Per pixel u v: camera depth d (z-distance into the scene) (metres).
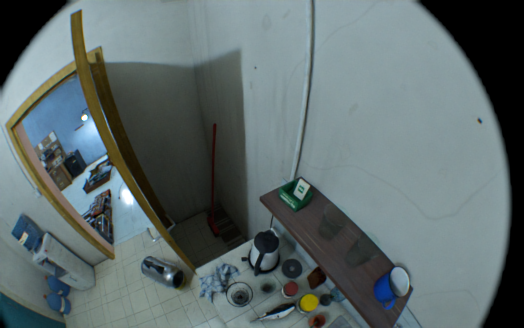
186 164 1.741
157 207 1.807
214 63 0.801
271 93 0.581
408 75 0.149
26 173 0.550
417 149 0.222
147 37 0.671
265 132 0.754
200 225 2.219
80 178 3.452
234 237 2.080
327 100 0.394
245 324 0.712
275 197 0.599
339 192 0.526
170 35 0.756
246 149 1.002
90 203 2.654
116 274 1.697
